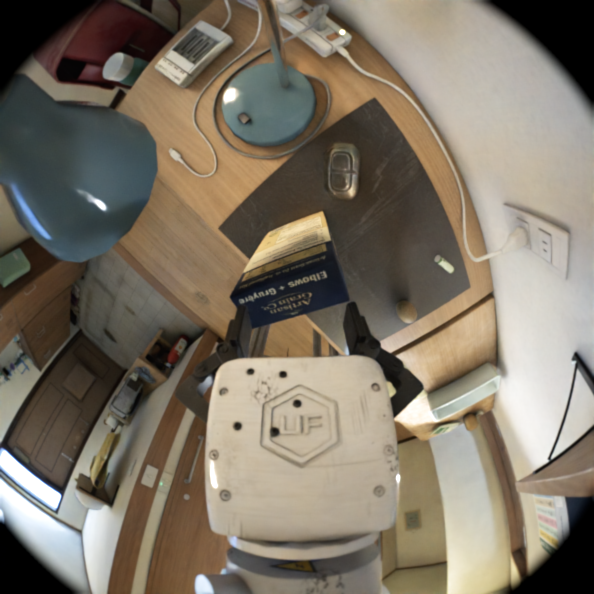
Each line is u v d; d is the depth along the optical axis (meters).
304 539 0.050
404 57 0.133
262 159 0.291
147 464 0.816
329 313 0.455
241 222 0.354
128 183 0.097
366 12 0.084
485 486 0.904
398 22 0.075
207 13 0.106
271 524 0.055
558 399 0.167
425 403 0.679
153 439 0.941
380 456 0.076
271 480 0.070
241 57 0.180
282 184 0.312
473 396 0.573
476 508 0.806
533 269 0.192
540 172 0.092
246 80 0.195
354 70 0.187
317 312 0.456
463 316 0.434
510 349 0.389
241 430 0.088
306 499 0.063
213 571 0.563
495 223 0.246
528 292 0.229
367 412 0.093
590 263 0.067
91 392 1.970
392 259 0.369
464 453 1.303
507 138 0.108
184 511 0.797
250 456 0.078
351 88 0.208
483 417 1.353
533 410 0.286
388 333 0.475
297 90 0.204
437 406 0.571
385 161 0.271
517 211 0.167
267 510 0.060
